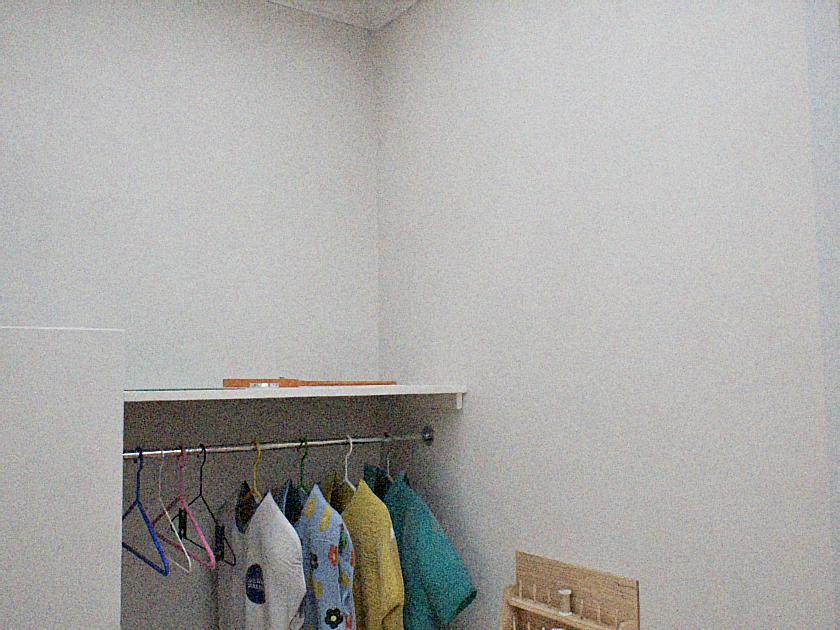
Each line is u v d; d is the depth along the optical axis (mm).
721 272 1379
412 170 2192
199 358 2001
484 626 1876
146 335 1929
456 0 2047
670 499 1452
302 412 2155
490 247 1902
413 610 1814
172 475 1942
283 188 2168
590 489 1614
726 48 1384
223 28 2099
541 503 1730
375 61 2372
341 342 2240
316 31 2262
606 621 1556
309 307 2189
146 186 1953
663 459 1467
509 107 1860
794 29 1282
